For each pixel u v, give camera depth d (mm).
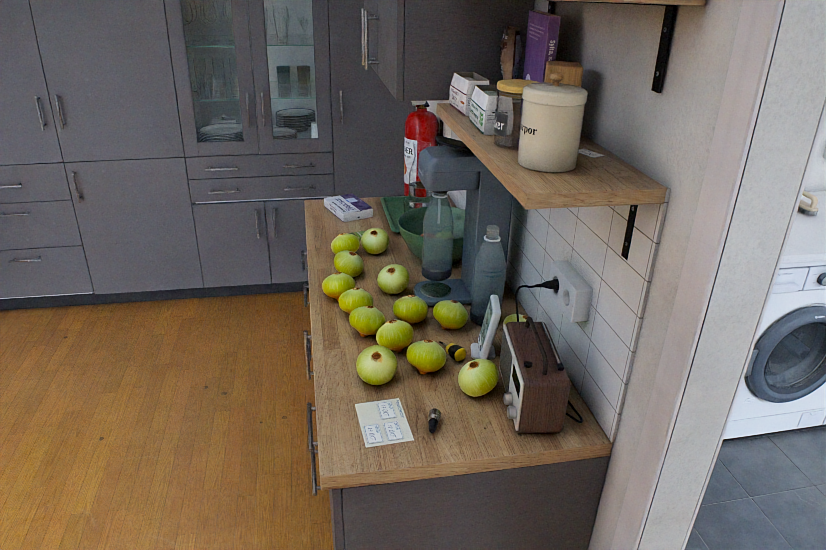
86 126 2974
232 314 3420
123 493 2251
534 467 1253
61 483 2280
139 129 3027
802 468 2430
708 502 2272
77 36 2785
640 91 1081
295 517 2182
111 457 2414
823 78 789
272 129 3150
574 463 1269
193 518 2162
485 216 1635
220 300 3556
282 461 2428
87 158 3043
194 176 3184
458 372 1470
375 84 3134
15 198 3065
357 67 3080
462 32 1529
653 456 1091
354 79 3105
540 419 1251
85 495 2234
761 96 786
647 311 1108
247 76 3006
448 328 1619
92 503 2202
